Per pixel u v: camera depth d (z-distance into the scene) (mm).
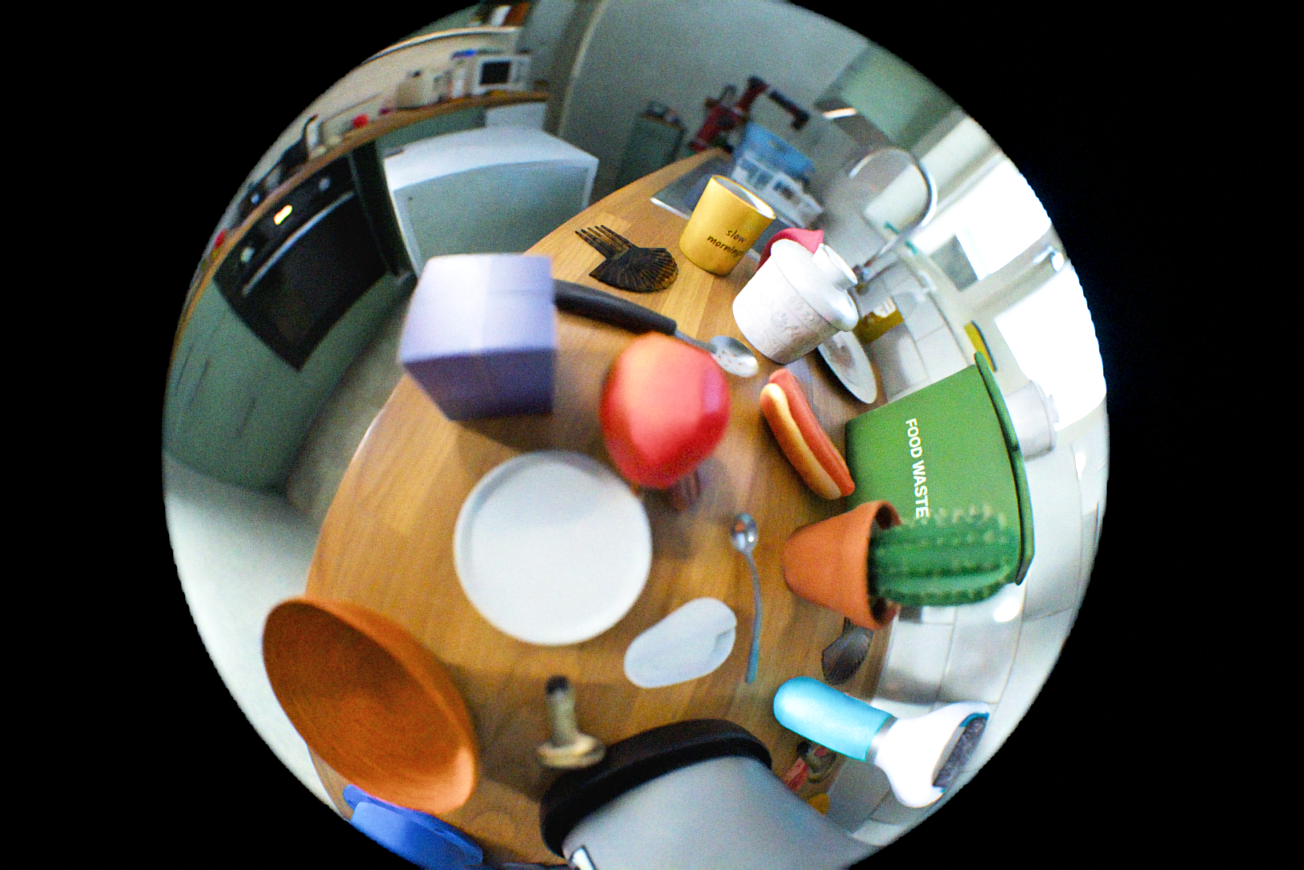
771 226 549
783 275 174
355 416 781
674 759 90
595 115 1330
